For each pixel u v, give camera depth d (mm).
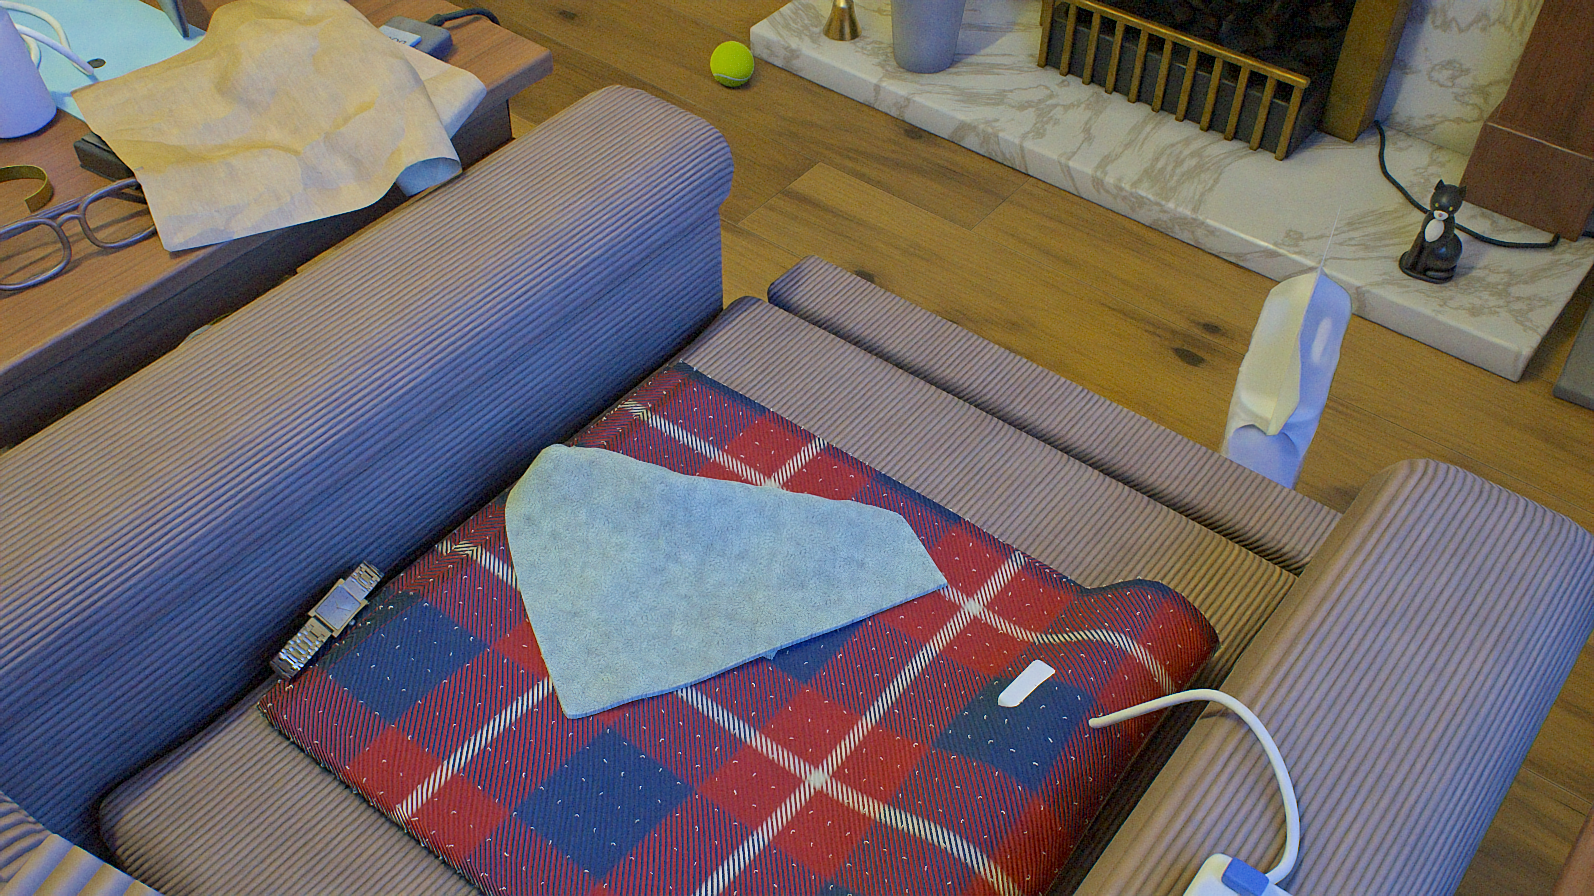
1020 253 2015
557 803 875
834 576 978
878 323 1222
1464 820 742
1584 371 1825
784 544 989
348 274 1008
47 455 889
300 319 976
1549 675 808
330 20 1129
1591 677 1541
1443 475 889
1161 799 747
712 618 960
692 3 2464
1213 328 1912
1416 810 734
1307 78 1992
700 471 1062
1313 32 2112
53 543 843
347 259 1020
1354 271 1914
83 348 974
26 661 820
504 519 1034
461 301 999
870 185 2120
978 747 854
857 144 2189
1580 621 835
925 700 907
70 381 1014
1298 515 1080
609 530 996
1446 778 747
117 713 903
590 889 839
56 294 983
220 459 894
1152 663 899
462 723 913
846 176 2134
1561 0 1813
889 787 863
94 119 1087
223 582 927
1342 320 1381
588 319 1107
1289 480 1319
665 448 1077
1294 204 2012
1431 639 804
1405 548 848
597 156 1106
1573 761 1471
